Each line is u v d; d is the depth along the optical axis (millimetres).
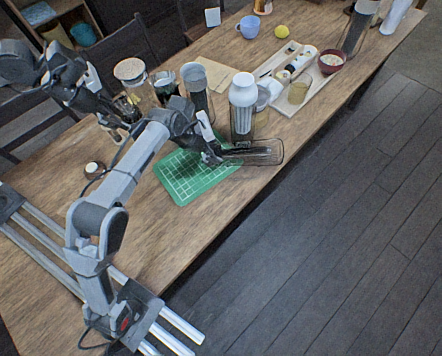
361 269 1266
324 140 1644
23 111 1058
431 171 1488
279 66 1003
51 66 496
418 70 1875
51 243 755
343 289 1230
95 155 923
